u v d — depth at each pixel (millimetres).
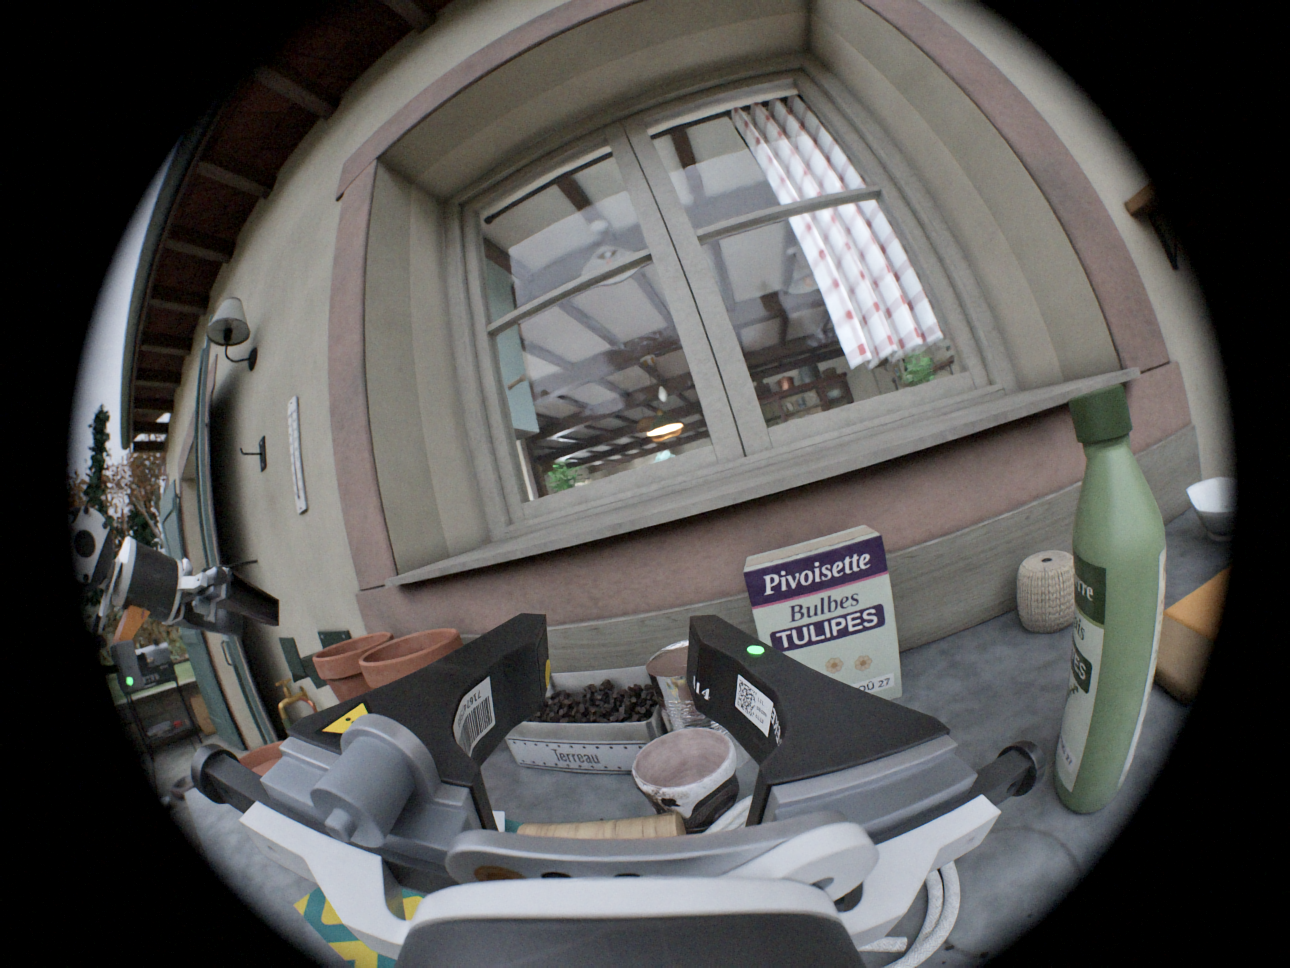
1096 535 97
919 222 581
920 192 553
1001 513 326
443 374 835
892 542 369
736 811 200
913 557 354
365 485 599
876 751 53
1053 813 88
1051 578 237
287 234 814
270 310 814
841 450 494
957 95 294
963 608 335
